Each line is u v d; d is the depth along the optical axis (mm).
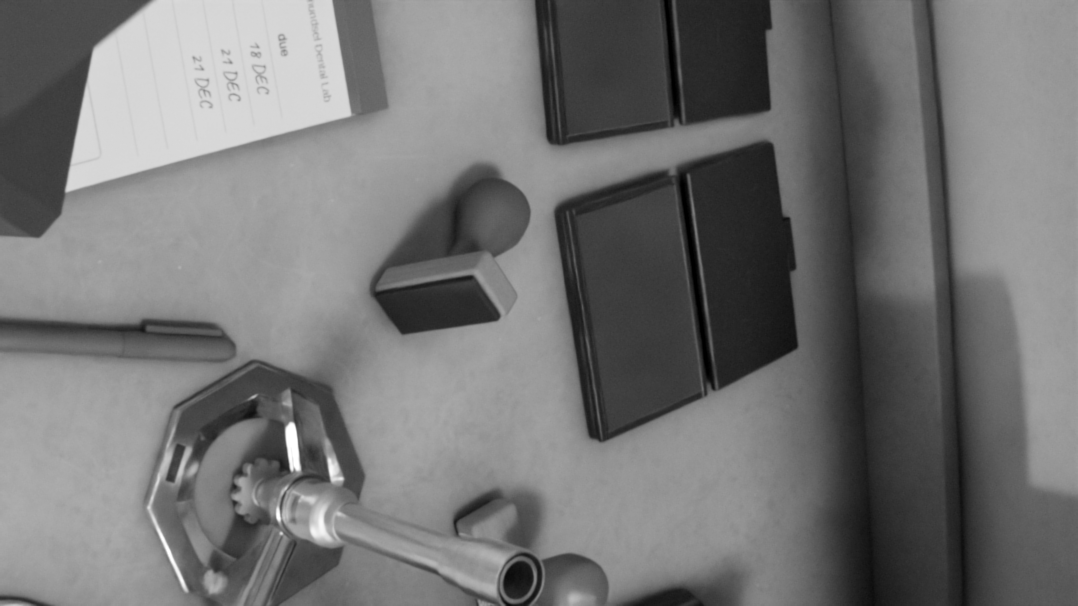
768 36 817
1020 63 784
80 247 588
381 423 683
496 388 721
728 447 822
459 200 700
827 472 875
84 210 588
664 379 772
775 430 844
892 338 863
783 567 858
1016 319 821
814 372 861
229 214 628
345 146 660
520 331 727
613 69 736
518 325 726
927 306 840
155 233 608
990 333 836
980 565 872
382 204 674
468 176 702
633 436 778
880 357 872
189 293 619
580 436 756
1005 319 826
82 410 593
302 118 635
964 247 838
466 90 697
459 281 638
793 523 860
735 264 801
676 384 778
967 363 852
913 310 848
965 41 808
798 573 867
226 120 613
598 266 740
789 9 826
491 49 704
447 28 688
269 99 625
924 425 858
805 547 869
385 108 660
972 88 811
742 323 808
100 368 597
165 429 617
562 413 747
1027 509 839
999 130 804
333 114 644
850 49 842
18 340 564
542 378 738
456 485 711
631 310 755
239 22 613
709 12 776
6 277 569
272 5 622
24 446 578
